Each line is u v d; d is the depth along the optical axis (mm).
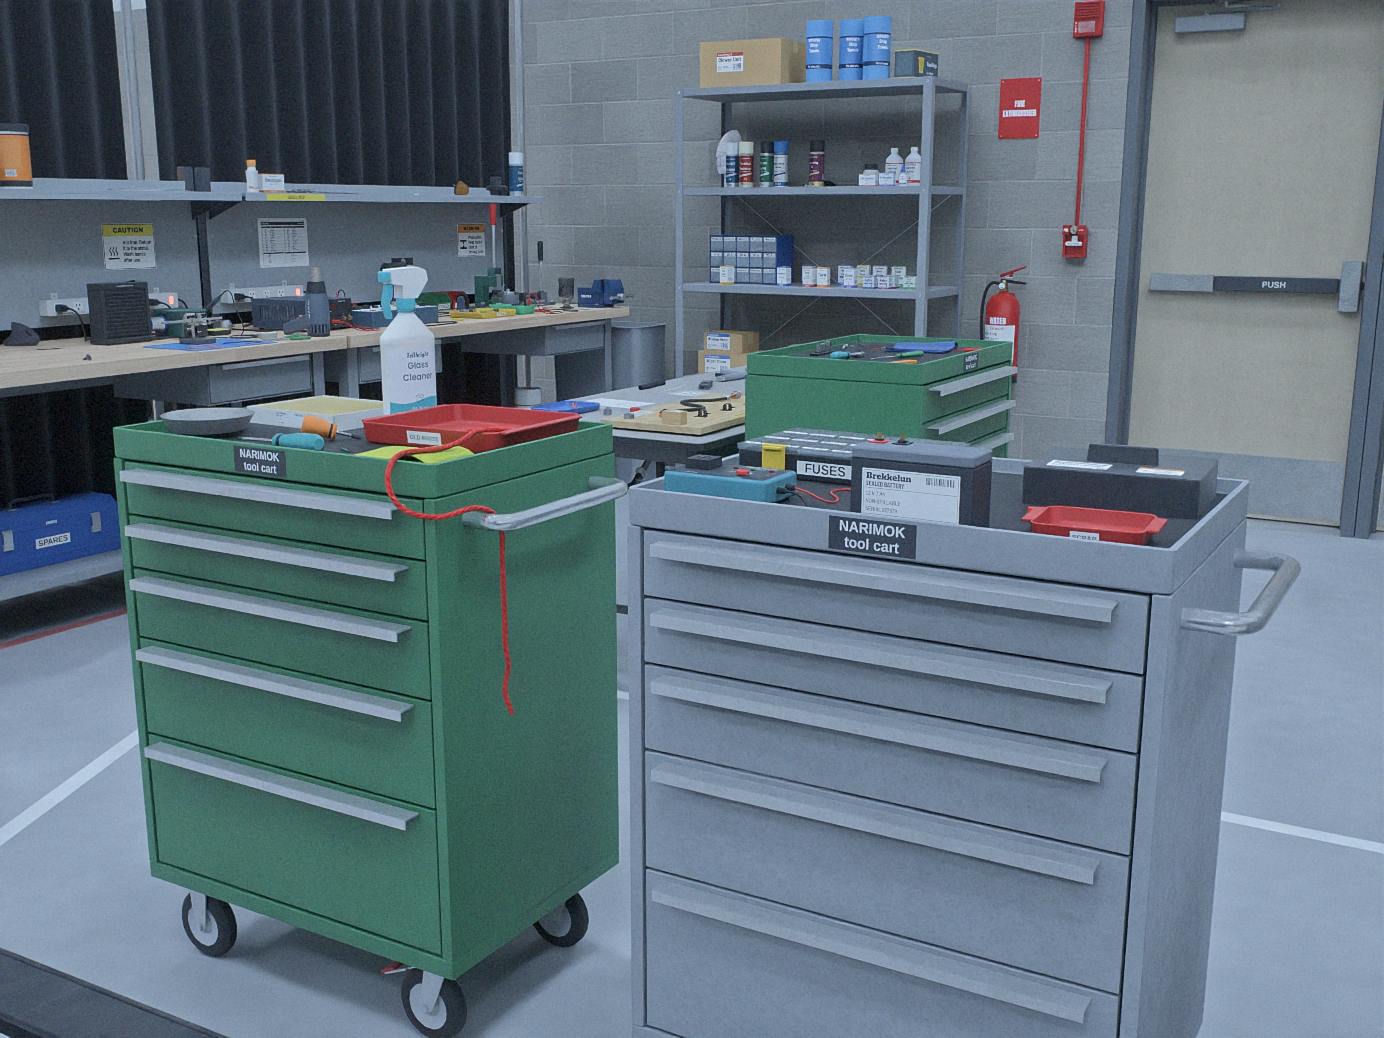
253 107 5693
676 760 1851
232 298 4971
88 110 5005
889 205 6465
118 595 4867
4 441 4872
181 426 2278
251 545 2151
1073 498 1774
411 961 2177
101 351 4464
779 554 1714
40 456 4996
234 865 2354
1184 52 5854
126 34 5125
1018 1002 1627
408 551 2022
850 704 1704
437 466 1975
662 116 6972
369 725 2129
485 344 6320
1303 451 5910
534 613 2215
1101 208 5991
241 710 2272
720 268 6456
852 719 1673
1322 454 5875
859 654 1647
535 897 2305
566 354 6861
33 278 4722
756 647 1756
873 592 1660
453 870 2109
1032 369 6271
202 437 2204
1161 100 5934
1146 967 1595
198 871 2406
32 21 4802
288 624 2178
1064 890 1608
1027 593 1543
